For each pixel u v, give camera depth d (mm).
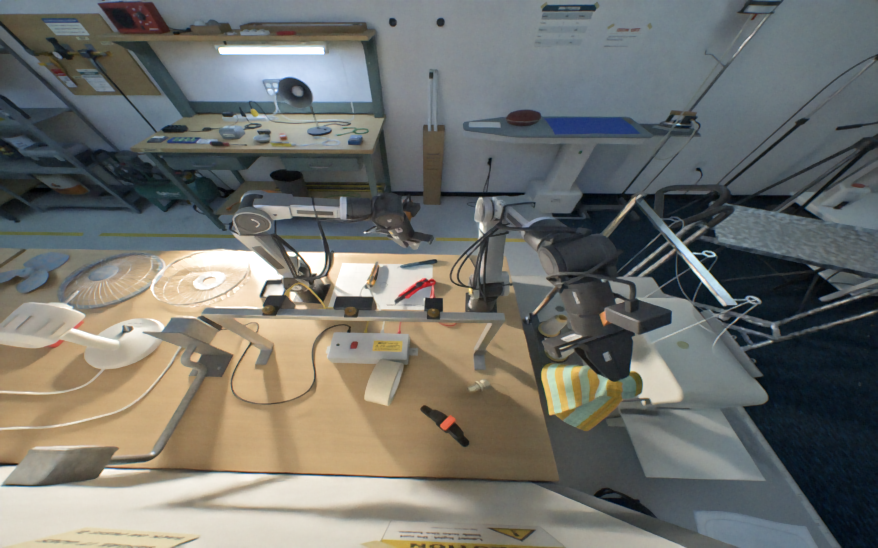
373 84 1818
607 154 2326
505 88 1910
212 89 1964
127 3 1436
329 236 2360
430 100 1892
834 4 1507
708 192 2647
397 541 225
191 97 2015
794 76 1803
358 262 988
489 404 662
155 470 583
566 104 1990
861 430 1348
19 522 247
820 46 1665
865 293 1162
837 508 1153
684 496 644
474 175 2547
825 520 1129
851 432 1342
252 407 660
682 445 636
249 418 644
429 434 620
